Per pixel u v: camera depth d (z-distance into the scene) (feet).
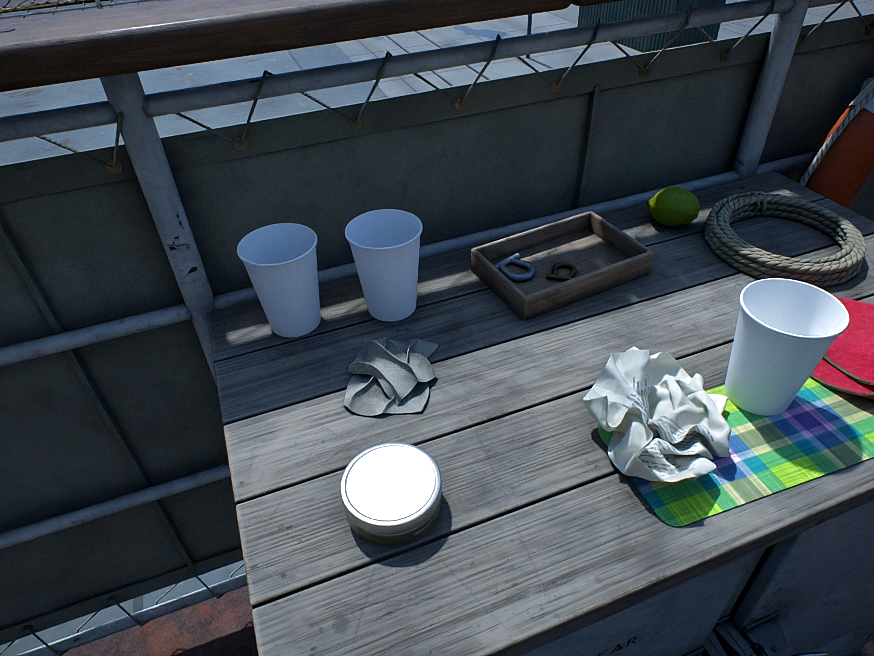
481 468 1.885
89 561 3.493
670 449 1.819
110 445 3.080
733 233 2.695
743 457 1.868
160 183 2.271
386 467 1.766
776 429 1.946
